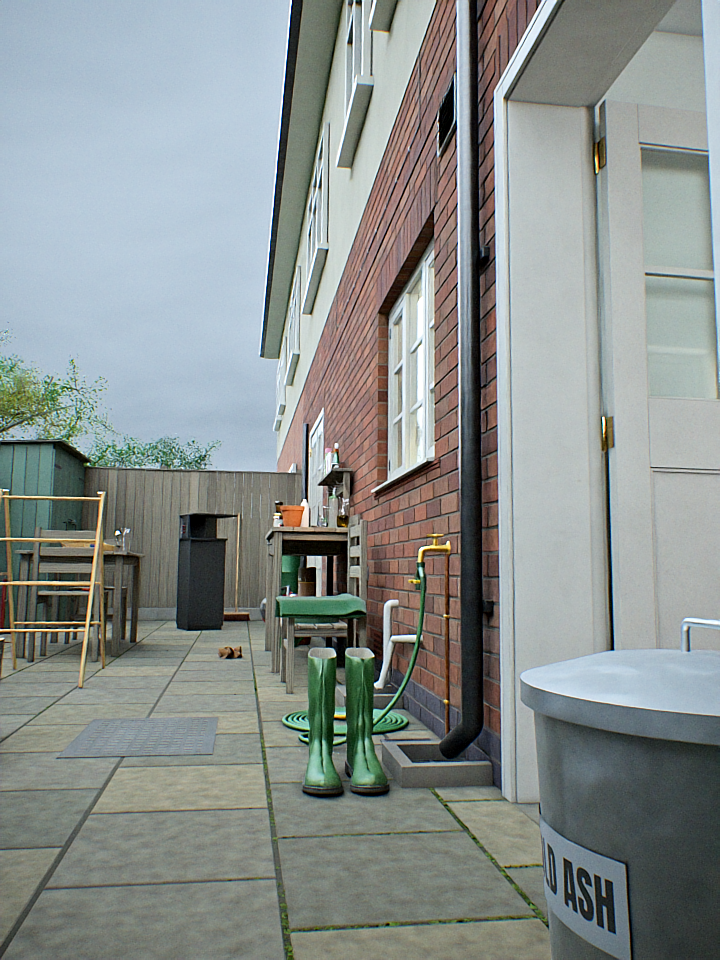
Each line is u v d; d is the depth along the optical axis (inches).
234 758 99.04
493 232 93.47
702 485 87.31
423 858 65.25
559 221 89.33
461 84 98.30
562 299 88.25
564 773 29.61
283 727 118.89
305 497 349.20
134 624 251.52
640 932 26.51
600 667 31.03
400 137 154.01
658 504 86.04
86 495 360.00
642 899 26.49
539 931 52.25
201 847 67.30
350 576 170.20
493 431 91.47
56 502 307.44
